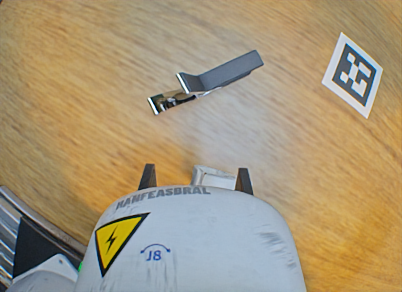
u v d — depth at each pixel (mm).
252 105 238
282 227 70
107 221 68
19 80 227
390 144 246
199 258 52
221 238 57
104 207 242
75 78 230
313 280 257
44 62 227
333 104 240
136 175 240
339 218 251
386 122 244
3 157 234
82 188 240
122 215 67
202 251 53
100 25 226
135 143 237
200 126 238
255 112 238
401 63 238
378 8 231
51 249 197
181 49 231
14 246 214
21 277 193
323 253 254
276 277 51
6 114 230
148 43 230
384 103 242
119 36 228
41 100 231
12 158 234
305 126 241
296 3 230
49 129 234
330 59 236
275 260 56
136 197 72
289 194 246
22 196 238
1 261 215
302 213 248
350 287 262
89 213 242
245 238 58
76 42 227
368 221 253
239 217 64
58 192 239
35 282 166
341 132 243
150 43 230
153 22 228
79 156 237
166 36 230
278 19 231
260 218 67
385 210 253
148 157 239
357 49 235
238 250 55
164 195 70
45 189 239
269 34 232
